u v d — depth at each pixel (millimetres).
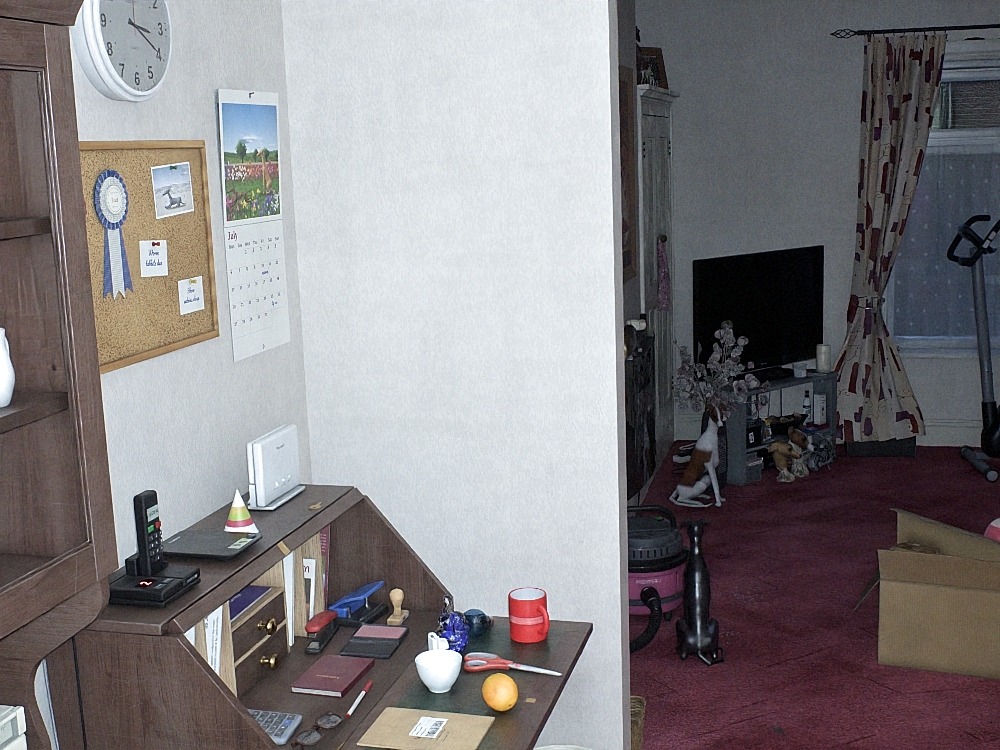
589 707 3120
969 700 3875
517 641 2597
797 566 5171
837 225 6990
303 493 2758
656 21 7046
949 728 3697
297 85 3021
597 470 3000
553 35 2836
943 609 4046
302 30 2992
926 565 3998
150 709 2038
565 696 3132
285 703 2343
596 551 3039
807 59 6868
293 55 3010
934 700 3886
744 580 5031
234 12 2762
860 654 4261
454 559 3143
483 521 3103
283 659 2551
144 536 2136
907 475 6486
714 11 6952
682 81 7069
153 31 2352
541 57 2853
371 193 3022
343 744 2167
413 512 3149
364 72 2971
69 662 2064
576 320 2946
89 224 2221
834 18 6791
